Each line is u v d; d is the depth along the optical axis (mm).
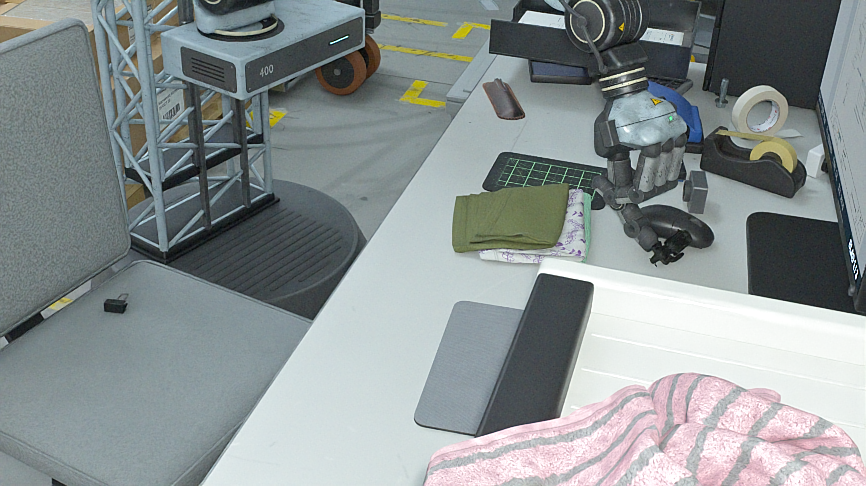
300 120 3391
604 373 777
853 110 1207
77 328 1607
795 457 594
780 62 1742
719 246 1372
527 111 1723
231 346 1583
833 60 1396
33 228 1572
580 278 839
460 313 1210
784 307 811
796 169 1517
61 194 1612
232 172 2343
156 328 1621
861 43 1219
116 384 1513
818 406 755
